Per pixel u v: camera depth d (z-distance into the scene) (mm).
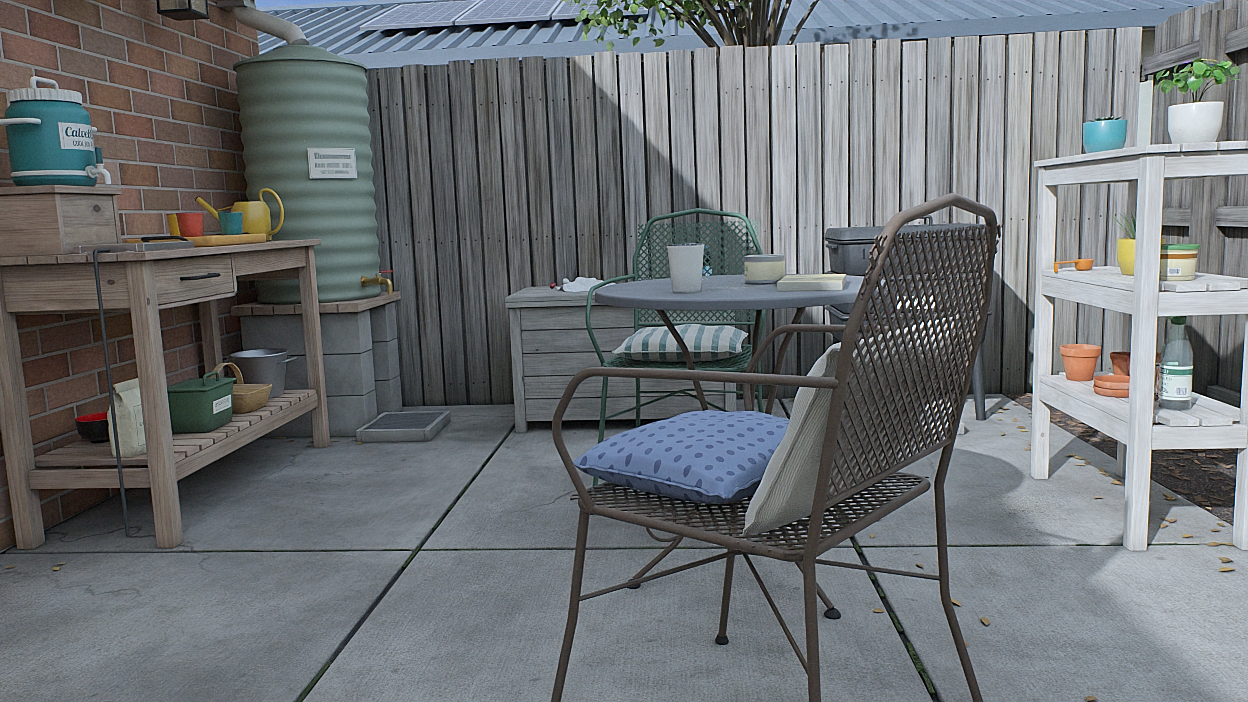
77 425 2699
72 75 2853
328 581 2209
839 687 1630
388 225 4213
